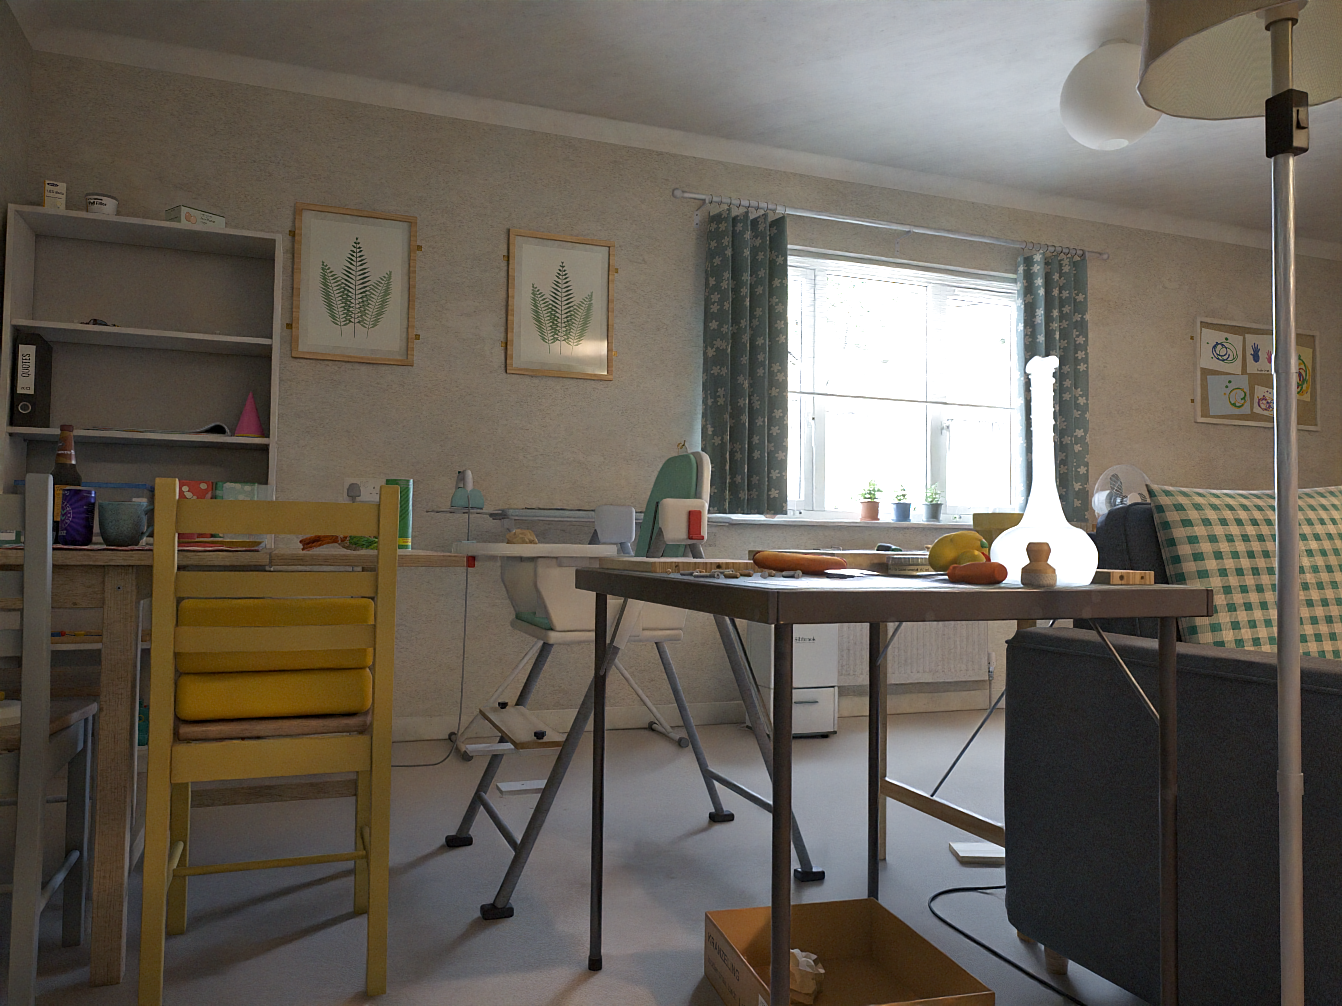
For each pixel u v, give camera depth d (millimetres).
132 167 3490
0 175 3080
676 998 1665
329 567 3675
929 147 4296
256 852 2402
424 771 3261
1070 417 4728
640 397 4130
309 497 3660
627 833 2602
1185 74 1277
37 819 1511
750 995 1525
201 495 3298
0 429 3067
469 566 2216
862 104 3886
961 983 1545
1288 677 1098
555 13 3247
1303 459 5492
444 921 1986
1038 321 4703
